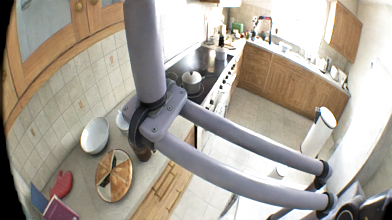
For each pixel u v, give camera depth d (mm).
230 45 1825
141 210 493
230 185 88
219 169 93
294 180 1240
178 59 1374
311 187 124
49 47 148
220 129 126
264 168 1442
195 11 1497
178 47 1392
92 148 498
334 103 1530
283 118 2118
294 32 2170
